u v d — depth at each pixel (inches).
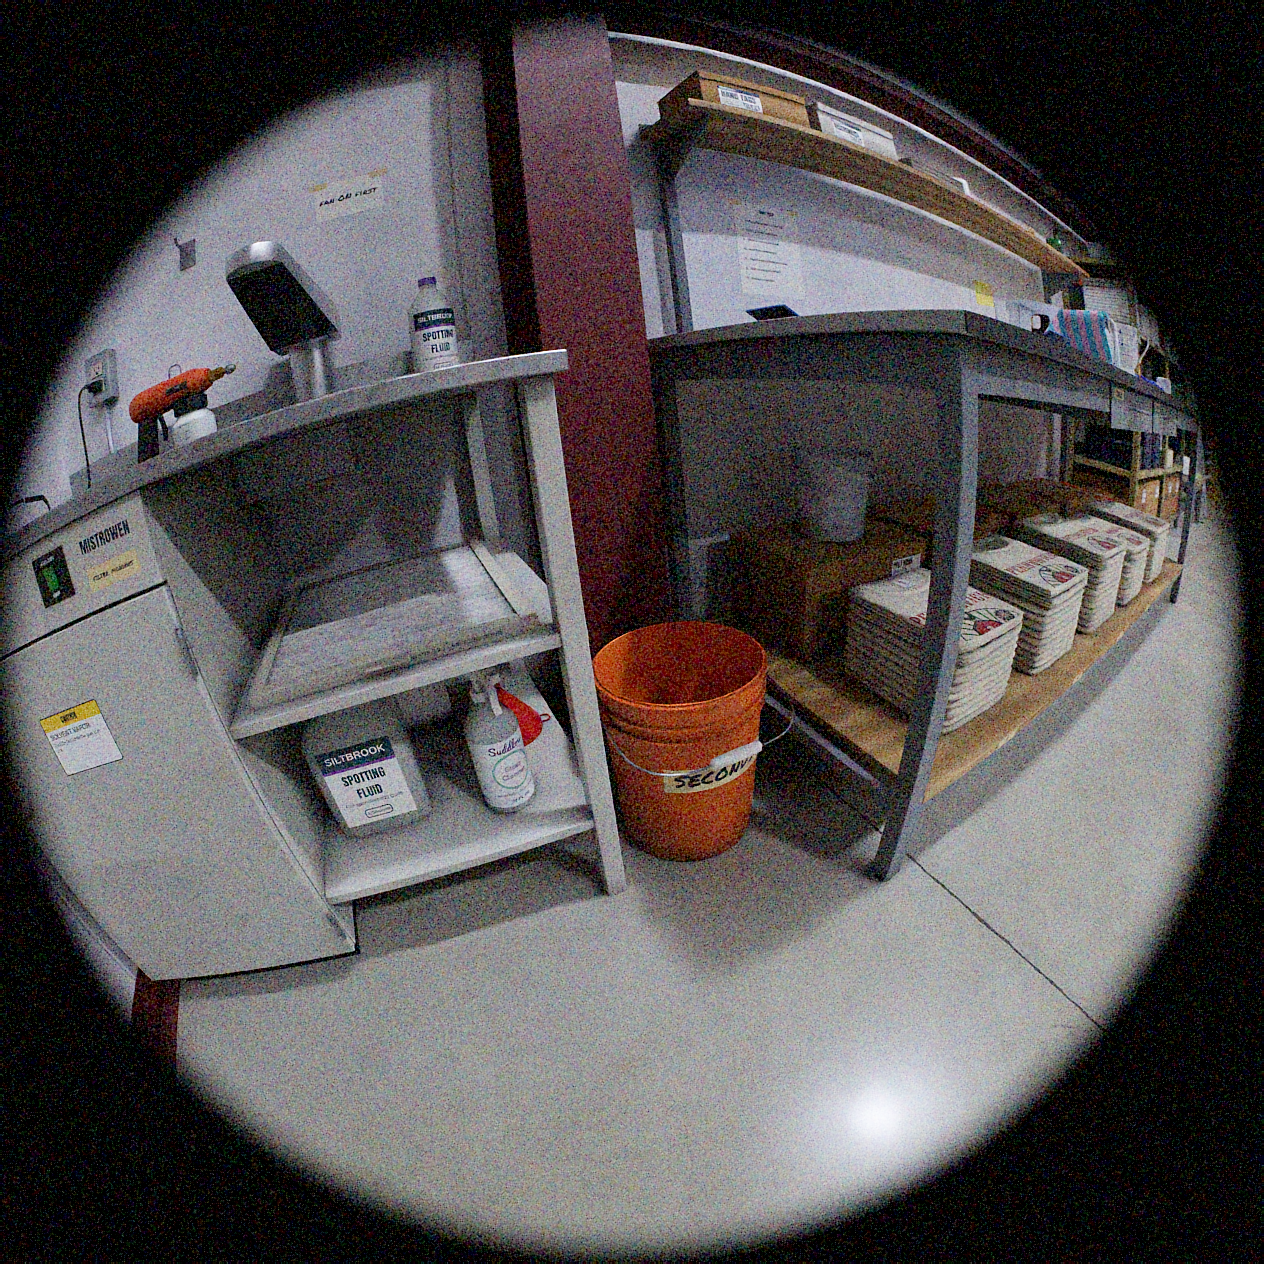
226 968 25.62
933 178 37.88
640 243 42.56
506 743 32.44
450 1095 22.86
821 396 56.29
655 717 32.93
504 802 34.01
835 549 46.86
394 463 42.64
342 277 34.33
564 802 35.11
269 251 15.27
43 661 15.63
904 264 53.55
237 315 31.65
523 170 27.78
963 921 29.07
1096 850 29.79
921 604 37.77
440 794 36.66
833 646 48.02
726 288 47.36
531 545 50.31
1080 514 57.60
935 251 54.46
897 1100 19.29
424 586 34.99
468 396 40.33
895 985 26.39
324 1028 26.18
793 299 50.38
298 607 35.19
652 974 30.62
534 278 31.85
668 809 36.50
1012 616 34.39
